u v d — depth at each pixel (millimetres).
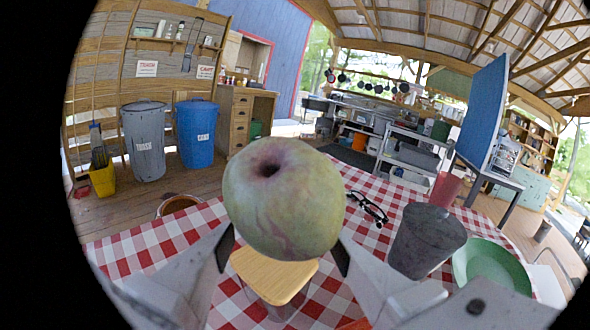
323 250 66
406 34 3339
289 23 3765
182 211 187
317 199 66
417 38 3298
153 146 843
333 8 3241
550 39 844
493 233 321
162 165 994
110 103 482
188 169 1299
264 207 56
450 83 3265
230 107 1584
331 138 3924
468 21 2047
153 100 1049
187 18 970
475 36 2276
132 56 561
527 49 1469
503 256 209
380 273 55
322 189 69
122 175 618
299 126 4584
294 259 64
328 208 69
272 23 3305
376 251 262
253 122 2017
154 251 95
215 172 1461
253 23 2859
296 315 123
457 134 2349
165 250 111
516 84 2528
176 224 159
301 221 60
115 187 460
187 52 1182
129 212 445
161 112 891
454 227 200
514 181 940
